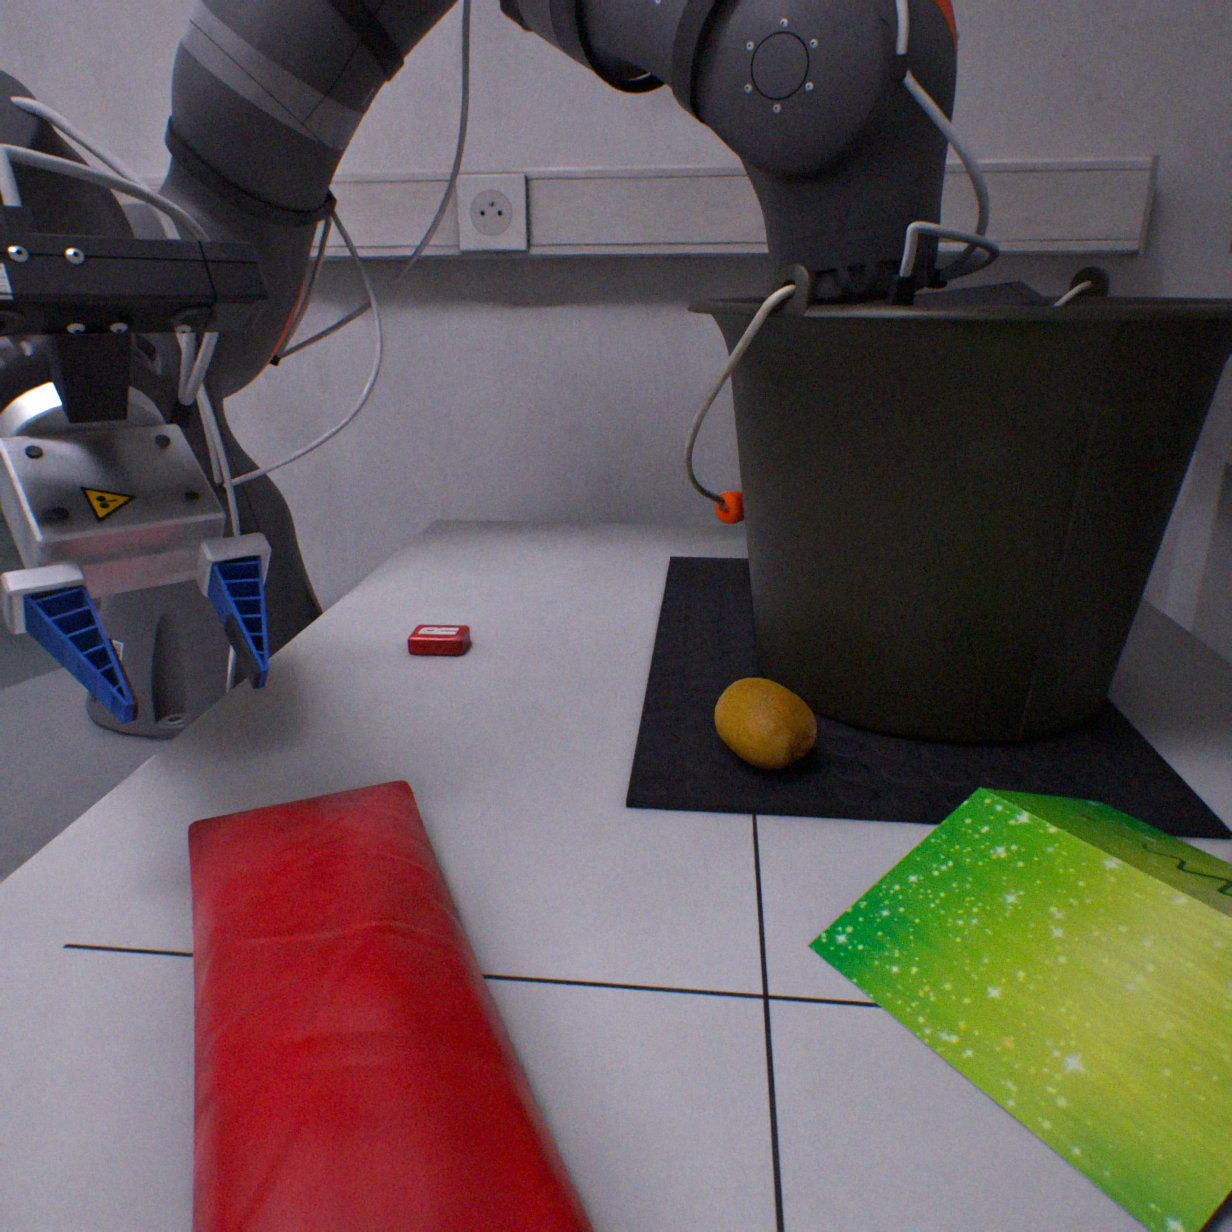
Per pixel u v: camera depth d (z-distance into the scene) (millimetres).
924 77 501
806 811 464
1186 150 1062
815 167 508
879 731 539
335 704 592
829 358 466
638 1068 317
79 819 467
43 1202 272
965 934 354
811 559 523
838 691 543
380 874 343
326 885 336
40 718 868
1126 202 1043
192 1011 343
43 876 422
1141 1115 285
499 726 562
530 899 404
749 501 571
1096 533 472
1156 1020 305
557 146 1130
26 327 346
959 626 492
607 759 522
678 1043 327
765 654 600
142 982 357
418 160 1152
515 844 444
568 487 1267
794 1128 294
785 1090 308
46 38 1152
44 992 352
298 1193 228
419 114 1135
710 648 668
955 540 473
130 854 437
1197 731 551
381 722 568
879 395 458
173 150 753
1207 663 649
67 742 823
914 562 485
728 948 374
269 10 668
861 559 499
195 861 387
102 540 374
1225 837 444
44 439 389
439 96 1126
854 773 497
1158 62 1037
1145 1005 310
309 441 1285
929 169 534
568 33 597
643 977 359
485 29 1098
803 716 488
